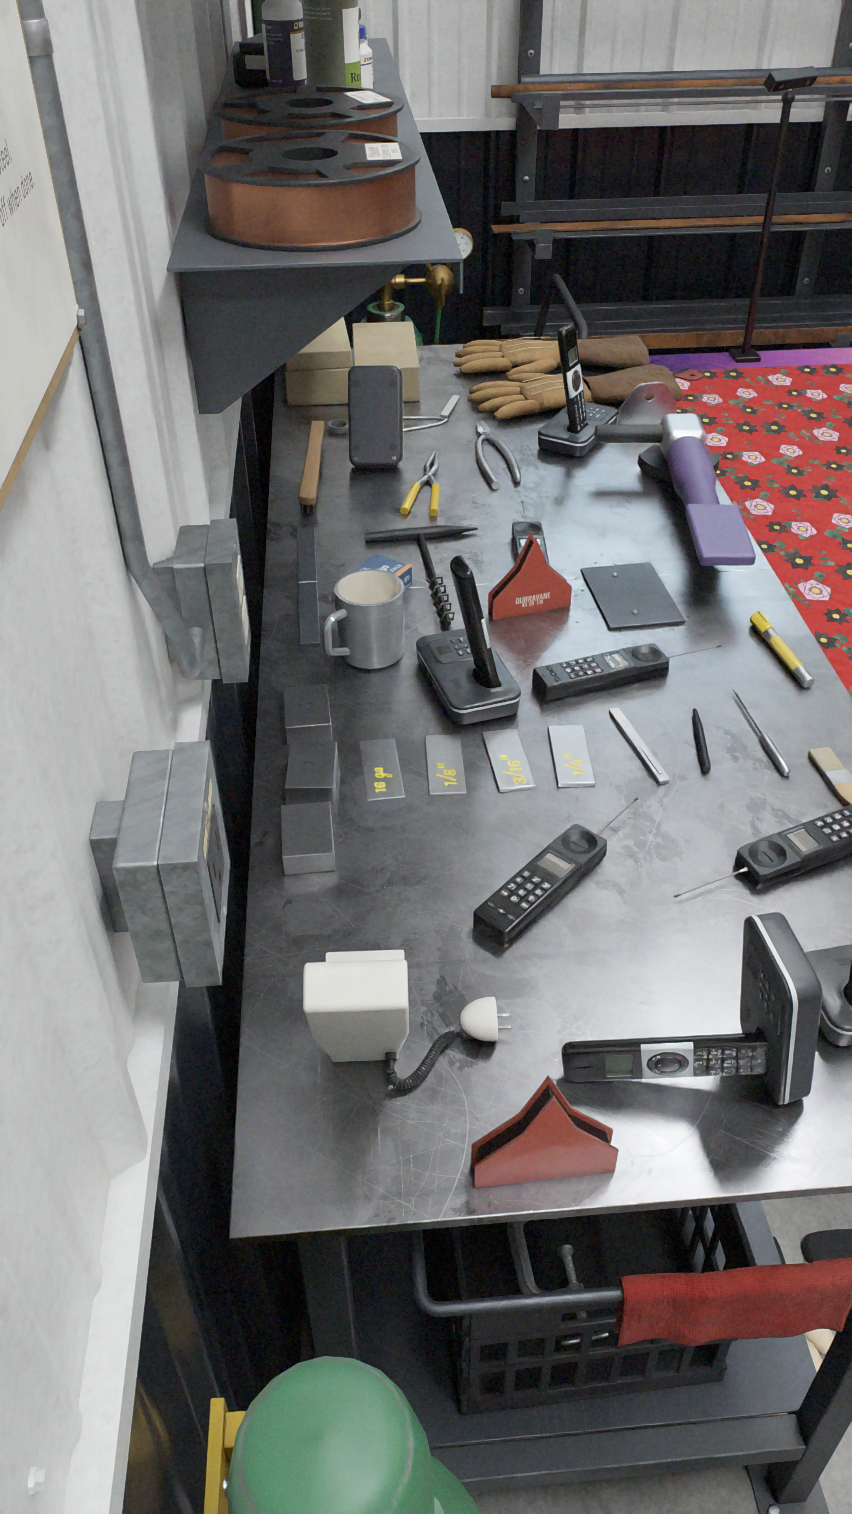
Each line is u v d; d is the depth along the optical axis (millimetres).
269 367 1086
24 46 523
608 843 1162
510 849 1157
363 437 1795
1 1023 475
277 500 1744
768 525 2059
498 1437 1374
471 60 2824
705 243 3149
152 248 985
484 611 1499
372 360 2010
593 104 2627
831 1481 1516
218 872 699
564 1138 843
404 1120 919
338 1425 494
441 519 1693
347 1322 1056
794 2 2804
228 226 997
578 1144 851
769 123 2972
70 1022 571
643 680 1378
